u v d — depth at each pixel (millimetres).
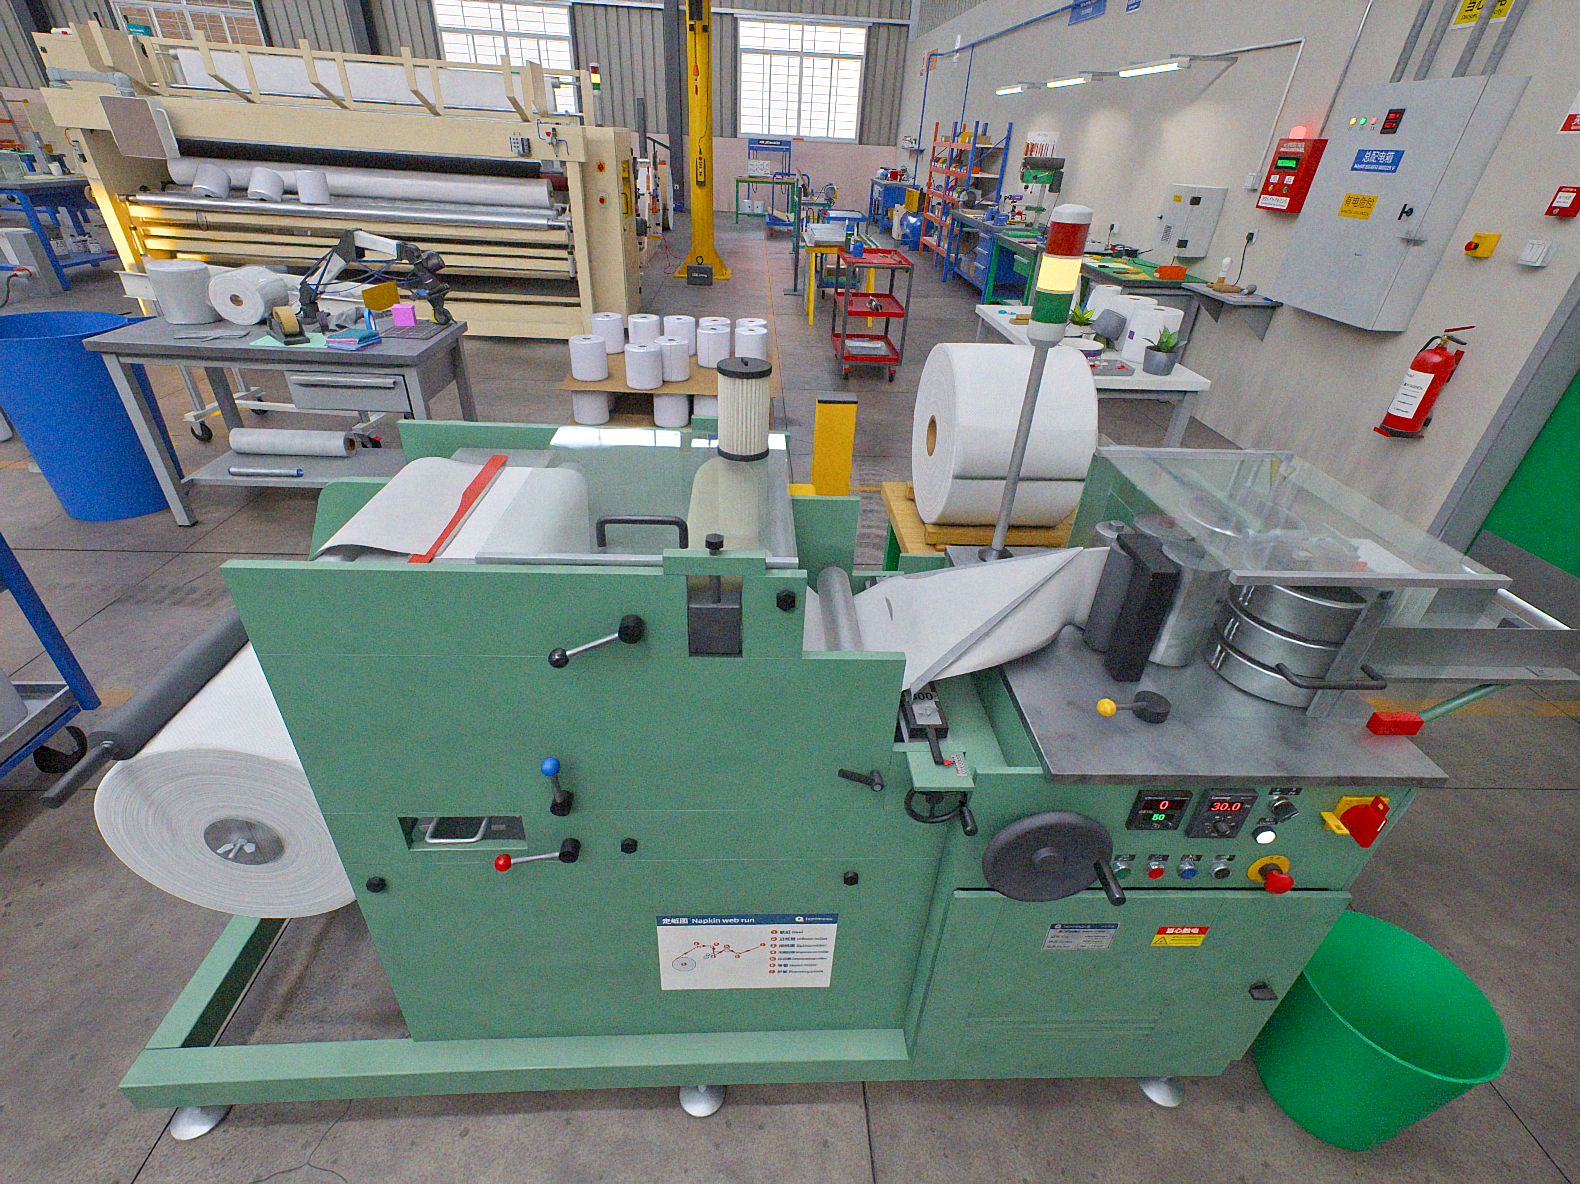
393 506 1027
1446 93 3253
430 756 992
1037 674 1137
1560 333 2959
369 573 841
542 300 6361
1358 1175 1398
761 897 1182
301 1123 1387
